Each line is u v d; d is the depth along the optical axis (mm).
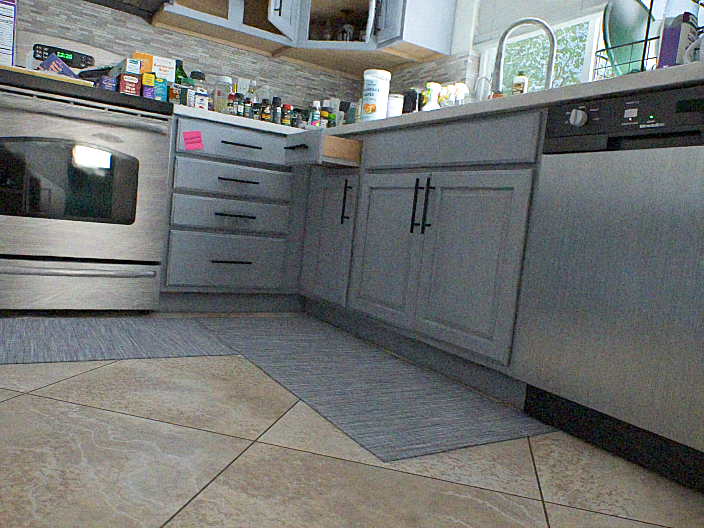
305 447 1204
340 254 2387
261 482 1029
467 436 1362
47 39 2500
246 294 2689
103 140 2157
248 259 2567
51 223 2100
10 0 2213
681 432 1152
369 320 2202
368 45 2808
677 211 1178
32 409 1254
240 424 1294
